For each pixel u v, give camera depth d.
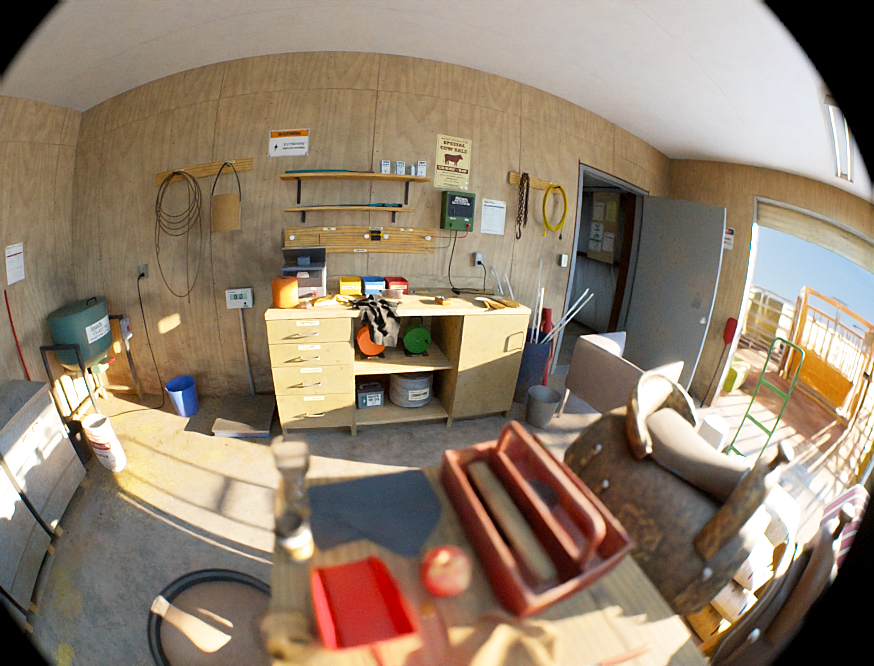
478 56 1.667
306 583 0.430
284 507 0.594
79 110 0.986
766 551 0.405
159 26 0.667
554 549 0.456
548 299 2.830
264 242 2.094
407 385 2.245
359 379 2.655
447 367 2.156
